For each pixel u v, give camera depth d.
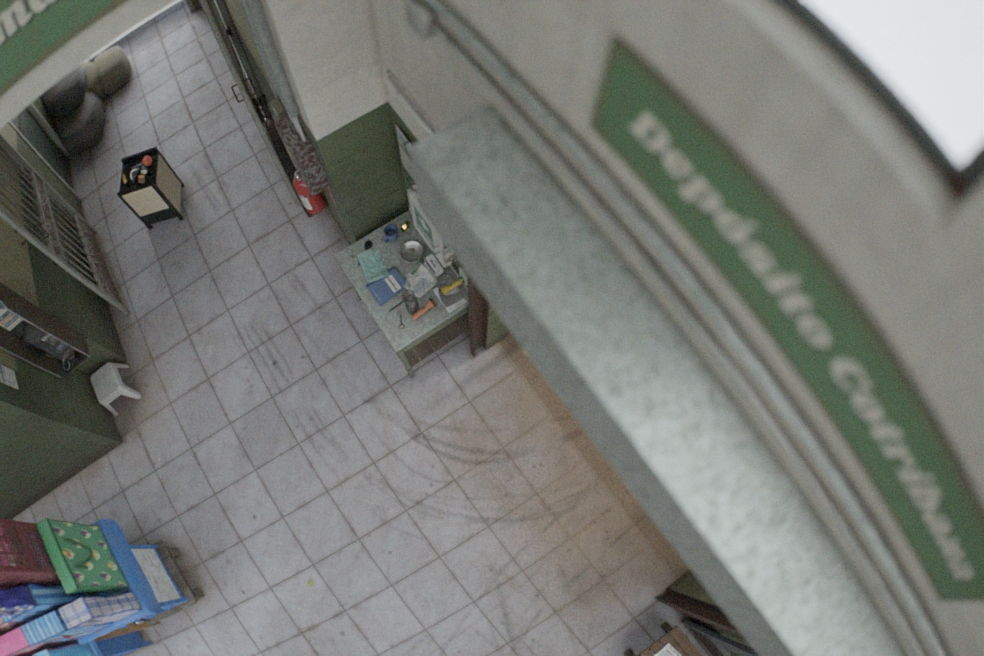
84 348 3.301
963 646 0.765
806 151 0.793
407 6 1.725
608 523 3.672
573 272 1.536
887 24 0.611
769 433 1.319
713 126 0.962
